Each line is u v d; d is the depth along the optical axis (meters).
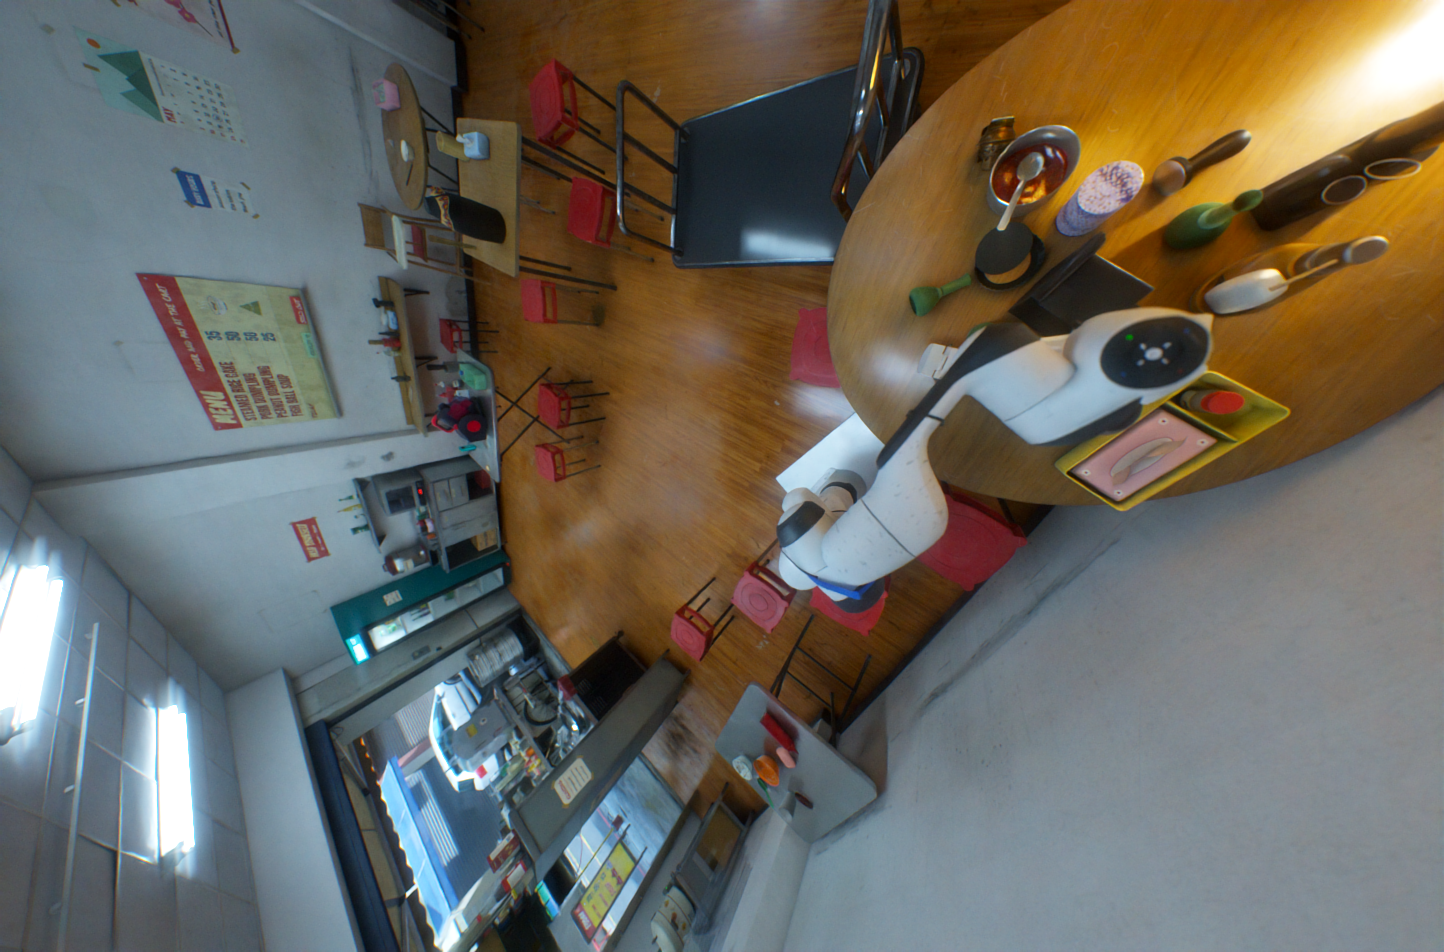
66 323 1.966
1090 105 0.547
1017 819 0.706
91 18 1.659
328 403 3.114
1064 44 0.545
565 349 2.923
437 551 4.342
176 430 2.479
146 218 2.026
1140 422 0.571
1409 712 0.343
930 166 0.690
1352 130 0.422
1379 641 0.385
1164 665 0.599
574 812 2.051
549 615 4.882
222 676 3.352
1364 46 0.403
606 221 2.267
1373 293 0.443
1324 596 0.449
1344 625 0.418
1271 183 0.463
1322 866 0.343
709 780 3.410
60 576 1.883
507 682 4.893
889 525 0.417
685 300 2.054
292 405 2.924
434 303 3.447
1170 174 0.498
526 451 3.902
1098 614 0.795
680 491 2.518
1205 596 0.594
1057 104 0.568
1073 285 0.480
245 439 2.792
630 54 1.839
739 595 1.780
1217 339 0.533
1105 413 0.336
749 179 1.367
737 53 1.521
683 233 1.616
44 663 1.574
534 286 2.163
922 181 0.704
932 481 0.414
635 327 2.360
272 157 2.292
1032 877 0.613
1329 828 0.352
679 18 1.630
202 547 2.855
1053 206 0.603
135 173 1.935
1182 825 0.464
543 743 4.855
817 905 1.251
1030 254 0.637
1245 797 0.422
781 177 1.294
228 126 2.105
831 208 1.222
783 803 1.495
